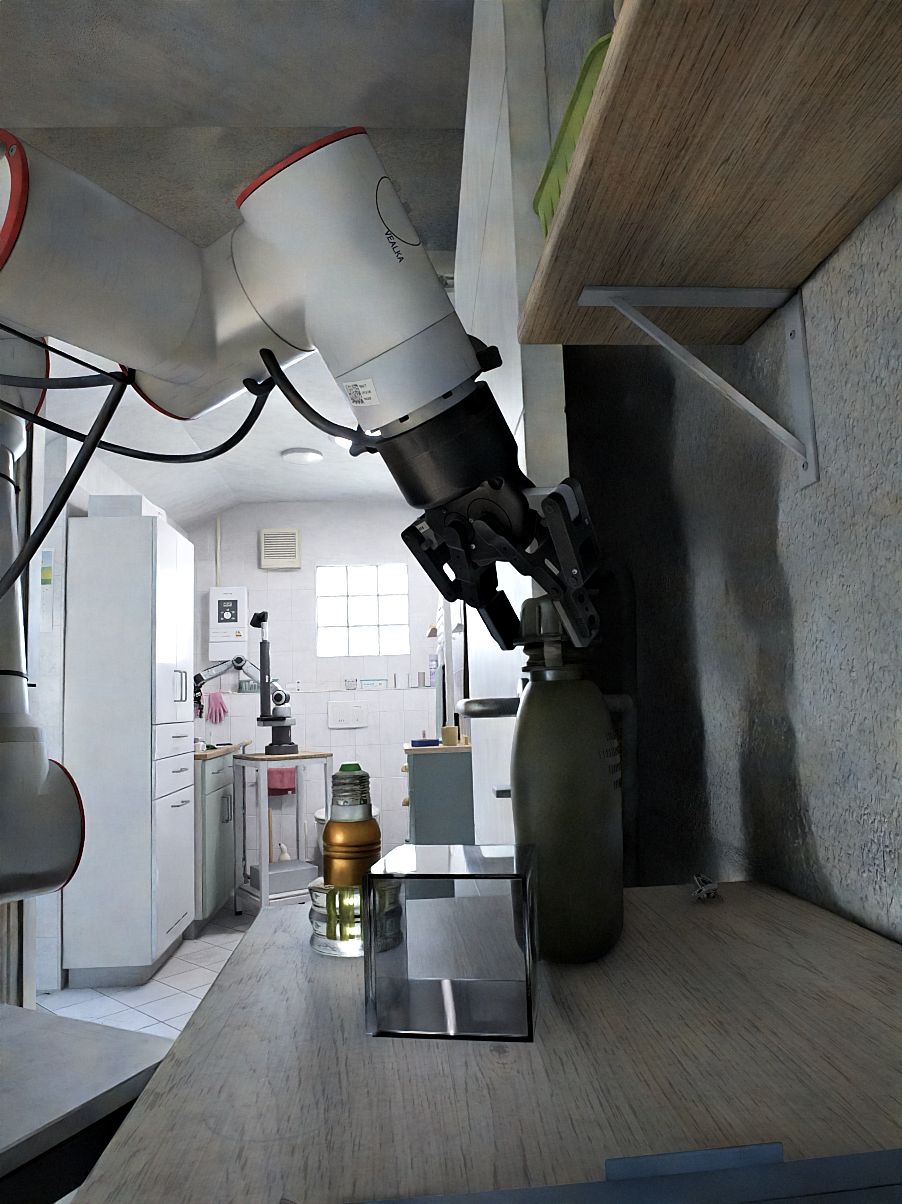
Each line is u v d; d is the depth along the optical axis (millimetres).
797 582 624
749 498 704
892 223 490
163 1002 2859
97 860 3067
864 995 399
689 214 505
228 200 1801
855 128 427
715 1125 284
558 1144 277
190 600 3737
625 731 1007
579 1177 256
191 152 1809
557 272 571
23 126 1785
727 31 361
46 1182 469
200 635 5106
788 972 438
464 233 1415
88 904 3047
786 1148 267
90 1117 500
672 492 897
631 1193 242
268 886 3768
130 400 3295
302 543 5222
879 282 506
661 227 518
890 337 497
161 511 3726
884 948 470
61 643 3145
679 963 461
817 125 425
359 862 508
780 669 656
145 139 1805
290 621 5154
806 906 571
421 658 5184
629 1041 359
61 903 3044
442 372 426
